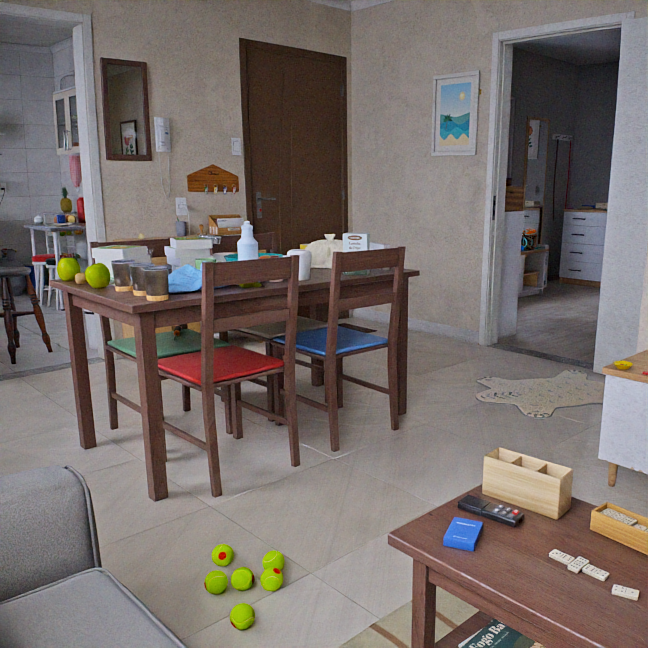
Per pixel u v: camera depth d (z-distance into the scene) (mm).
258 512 2378
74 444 2966
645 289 2741
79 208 6521
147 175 4307
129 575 1988
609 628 1119
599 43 6562
